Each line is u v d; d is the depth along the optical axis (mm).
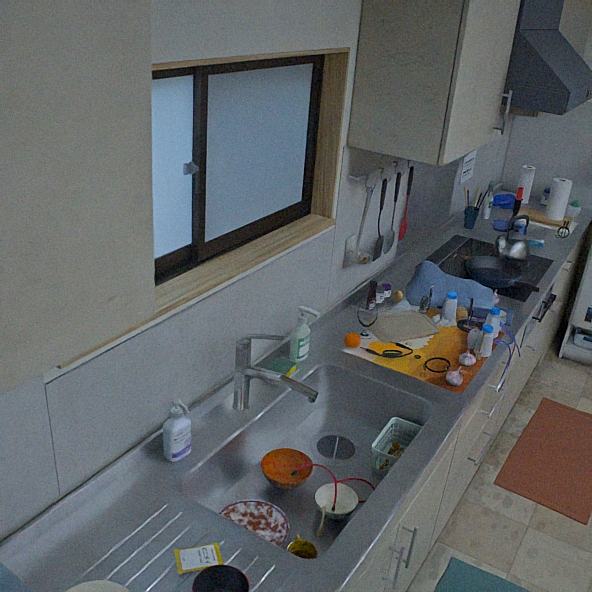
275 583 1371
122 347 1520
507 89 2415
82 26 747
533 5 2391
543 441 3239
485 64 2128
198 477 1709
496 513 2766
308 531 1757
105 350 1477
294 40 1751
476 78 2088
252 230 2024
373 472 1994
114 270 923
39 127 741
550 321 3694
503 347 2381
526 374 3423
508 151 4200
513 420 3395
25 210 760
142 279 981
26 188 752
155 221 1673
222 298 1828
